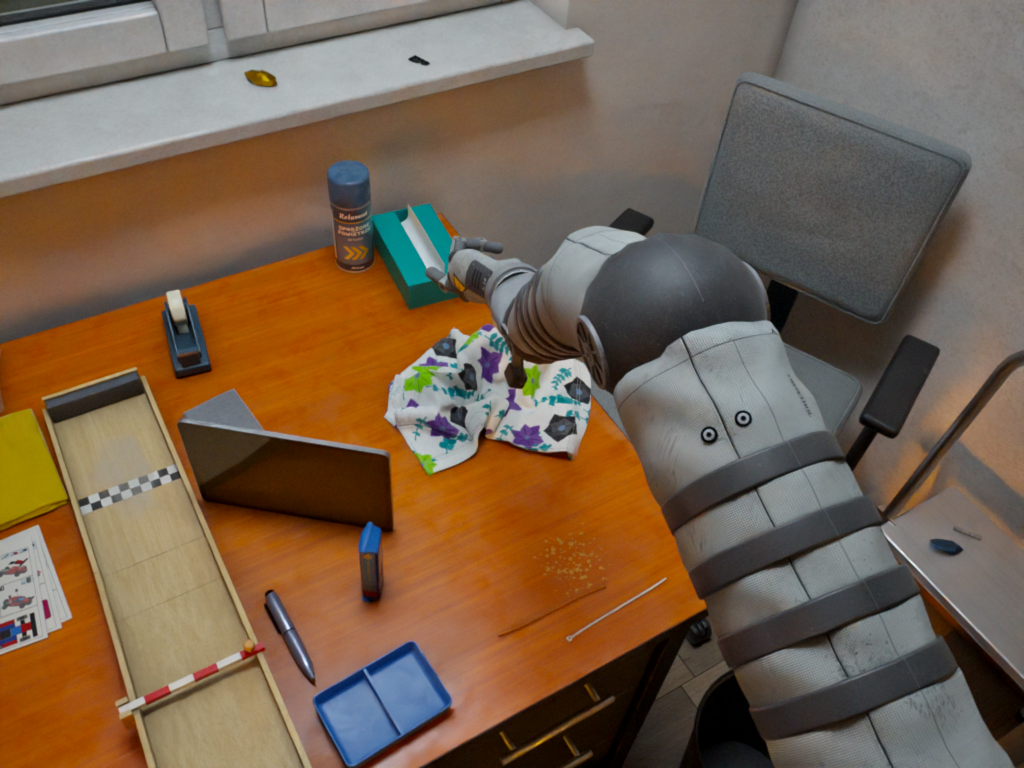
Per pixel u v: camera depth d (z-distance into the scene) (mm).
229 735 889
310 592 1060
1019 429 1611
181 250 1384
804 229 1633
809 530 404
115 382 1206
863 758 377
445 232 1447
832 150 1507
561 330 596
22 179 1129
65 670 979
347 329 1356
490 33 1447
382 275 1443
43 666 981
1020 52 1375
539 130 1597
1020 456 1629
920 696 379
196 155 1285
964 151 1413
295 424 1228
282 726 895
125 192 1268
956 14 1443
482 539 1124
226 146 1300
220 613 1008
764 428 424
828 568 400
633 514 1164
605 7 1481
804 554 403
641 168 1815
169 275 1405
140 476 1145
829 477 419
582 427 1247
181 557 1070
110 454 1165
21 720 941
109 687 970
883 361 1838
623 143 1735
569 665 1020
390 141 1445
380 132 1423
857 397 1727
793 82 1790
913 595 408
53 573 1055
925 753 372
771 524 409
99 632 1011
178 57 1300
